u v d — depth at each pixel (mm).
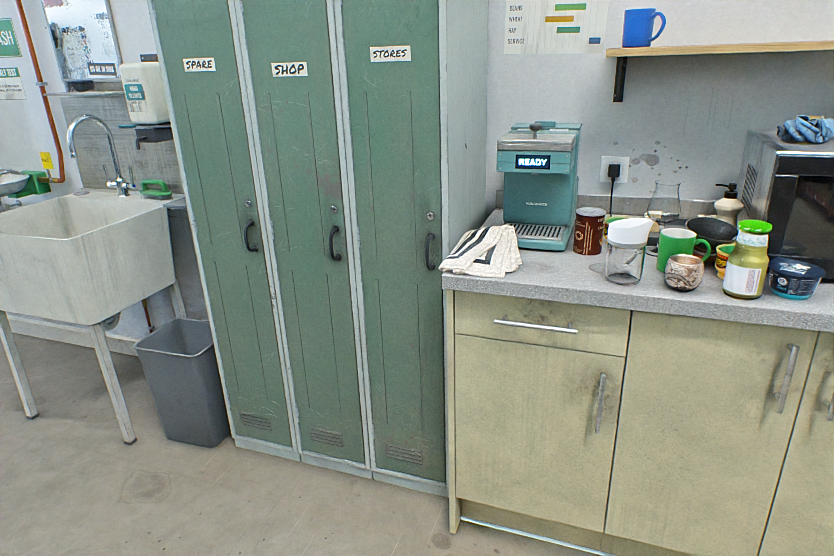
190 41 1591
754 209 1357
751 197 1399
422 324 1673
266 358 1953
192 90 1650
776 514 1364
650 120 1683
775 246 1263
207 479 2040
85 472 2099
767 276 1310
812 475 1297
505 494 1638
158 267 2280
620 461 1462
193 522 1853
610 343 1350
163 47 1630
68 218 2509
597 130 1745
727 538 1436
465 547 1720
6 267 2046
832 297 1193
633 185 1768
